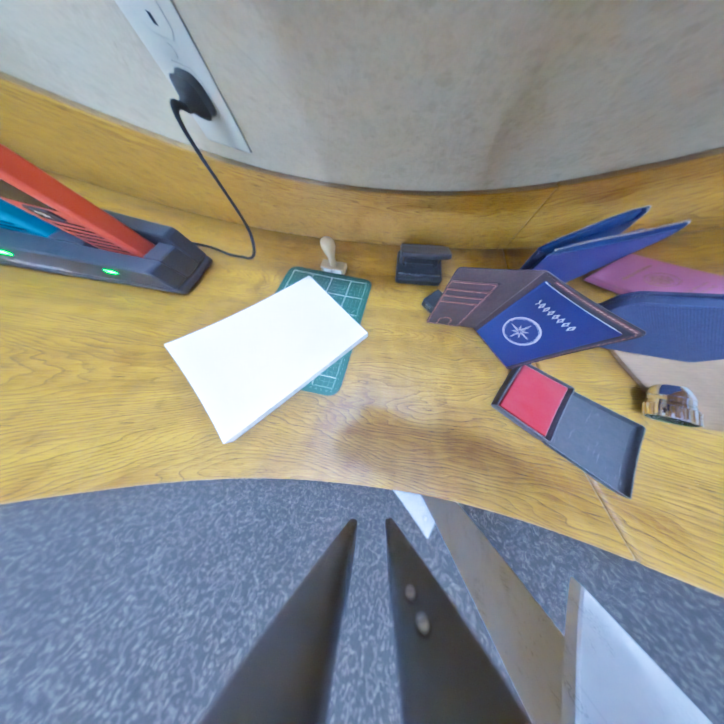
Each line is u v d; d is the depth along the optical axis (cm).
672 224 27.0
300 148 33.0
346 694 77.1
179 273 34.1
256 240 43.0
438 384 28.7
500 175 33.6
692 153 34.3
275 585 84.2
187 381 28.5
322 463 23.8
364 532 89.0
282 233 44.5
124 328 32.1
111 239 30.4
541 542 91.3
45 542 93.8
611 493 24.1
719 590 22.2
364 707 76.6
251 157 35.4
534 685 30.4
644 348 29.4
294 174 35.9
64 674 82.4
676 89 29.5
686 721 24.4
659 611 88.5
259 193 38.1
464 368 30.0
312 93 28.8
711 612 90.1
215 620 82.6
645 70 28.1
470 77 26.8
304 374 27.2
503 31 25.2
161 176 40.2
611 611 86.9
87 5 29.8
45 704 81.1
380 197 35.2
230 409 25.0
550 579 87.7
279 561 86.3
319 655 5.6
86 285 35.3
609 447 25.7
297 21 25.9
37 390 28.2
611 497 23.9
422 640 5.6
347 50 26.3
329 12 25.2
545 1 24.5
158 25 28.5
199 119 33.2
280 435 25.2
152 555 89.5
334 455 24.2
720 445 26.9
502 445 25.3
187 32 28.2
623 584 89.7
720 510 24.4
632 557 22.3
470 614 82.8
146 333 31.8
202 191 40.4
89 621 85.4
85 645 83.8
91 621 85.4
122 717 78.8
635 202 36.8
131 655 82.1
